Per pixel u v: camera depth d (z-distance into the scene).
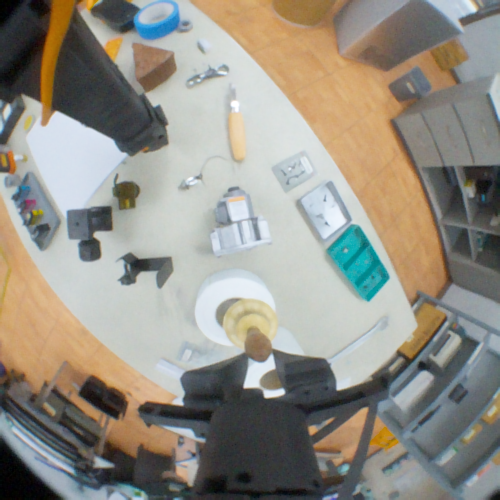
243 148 0.365
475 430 0.461
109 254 0.342
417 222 1.608
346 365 0.567
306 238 0.450
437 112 0.914
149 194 0.350
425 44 0.774
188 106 0.340
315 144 0.421
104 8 0.170
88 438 0.550
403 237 1.580
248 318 0.247
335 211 0.454
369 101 1.300
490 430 0.411
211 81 0.341
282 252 0.440
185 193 0.370
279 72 1.103
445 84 1.535
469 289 1.628
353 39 0.966
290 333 0.467
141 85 0.274
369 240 0.465
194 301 0.406
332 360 0.525
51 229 0.285
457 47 1.066
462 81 1.498
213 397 0.104
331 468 1.985
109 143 0.304
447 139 0.985
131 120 0.169
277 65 1.090
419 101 1.263
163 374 0.411
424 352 1.239
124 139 0.196
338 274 0.489
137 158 0.331
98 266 0.337
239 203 0.333
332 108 1.235
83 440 0.510
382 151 1.391
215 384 0.108
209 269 0.405
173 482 0.671
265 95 0.375
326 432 0.098
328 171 0.438
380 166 1.405
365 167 1.370
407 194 1.523
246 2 0.917
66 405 0.640
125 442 1.198
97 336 0.350
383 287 0.542
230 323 0.275
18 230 0.246
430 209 1.642
